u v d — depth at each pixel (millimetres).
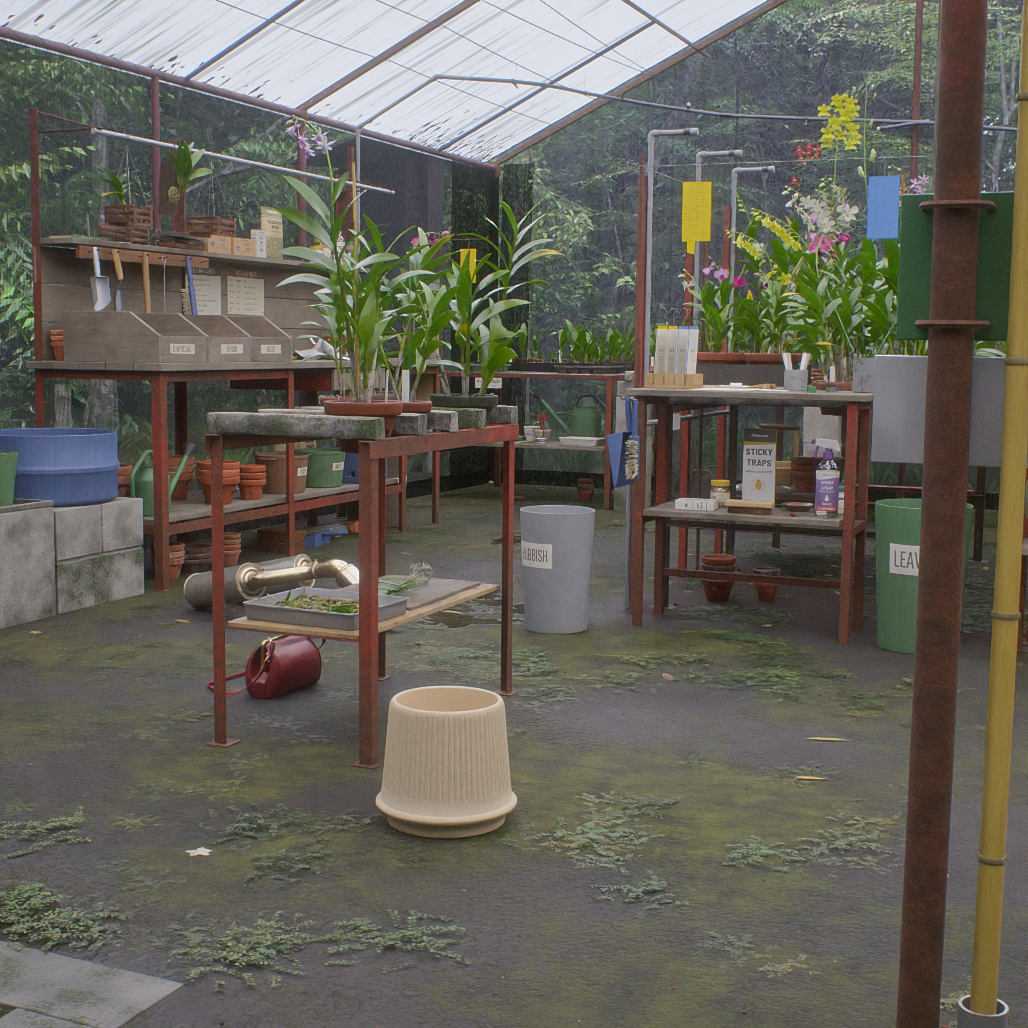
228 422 3260
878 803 2981
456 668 4174
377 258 3060
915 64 8389
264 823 2788
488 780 2749
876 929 2328
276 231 6836
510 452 3805
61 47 5691
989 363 1366
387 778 2790
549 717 3645
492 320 3634
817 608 5215
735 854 2635
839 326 4871
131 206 5459
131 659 4245
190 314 6047
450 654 4371
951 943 2275
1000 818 1370
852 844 2730
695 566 5892
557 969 2168
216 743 3358
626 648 4491
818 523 4571
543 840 2736
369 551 3145
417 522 7599
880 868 2604
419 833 2743
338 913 2372
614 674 4130
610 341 8454
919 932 1402
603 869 2586
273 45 6579
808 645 4564
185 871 2549
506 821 2843
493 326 3634
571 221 10412
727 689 3961
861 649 4512
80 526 5010
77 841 2694
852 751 3367
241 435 3399
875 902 2443
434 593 3679
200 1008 2024
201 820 2825
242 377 5826
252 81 6871
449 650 4418
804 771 3196
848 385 4846
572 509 4869
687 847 2706
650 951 2235
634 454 4746
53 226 5787
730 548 6013
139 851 2646
